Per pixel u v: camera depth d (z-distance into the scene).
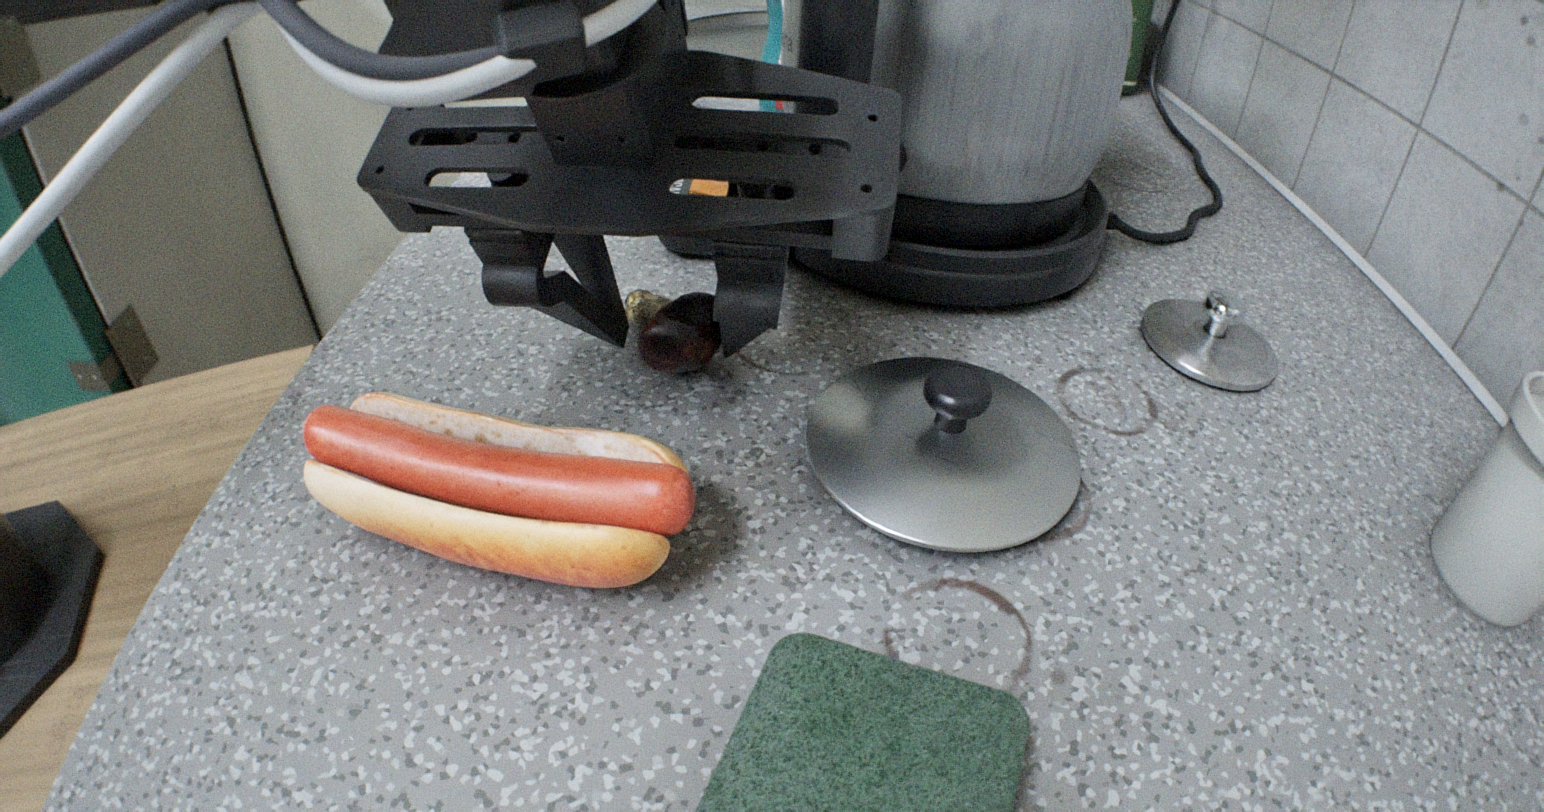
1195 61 0.593
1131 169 0.481
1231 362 0.294
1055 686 0.191
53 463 0.430
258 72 0.883
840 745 0.147
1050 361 0.302
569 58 0.121
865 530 0.232
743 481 0.246
